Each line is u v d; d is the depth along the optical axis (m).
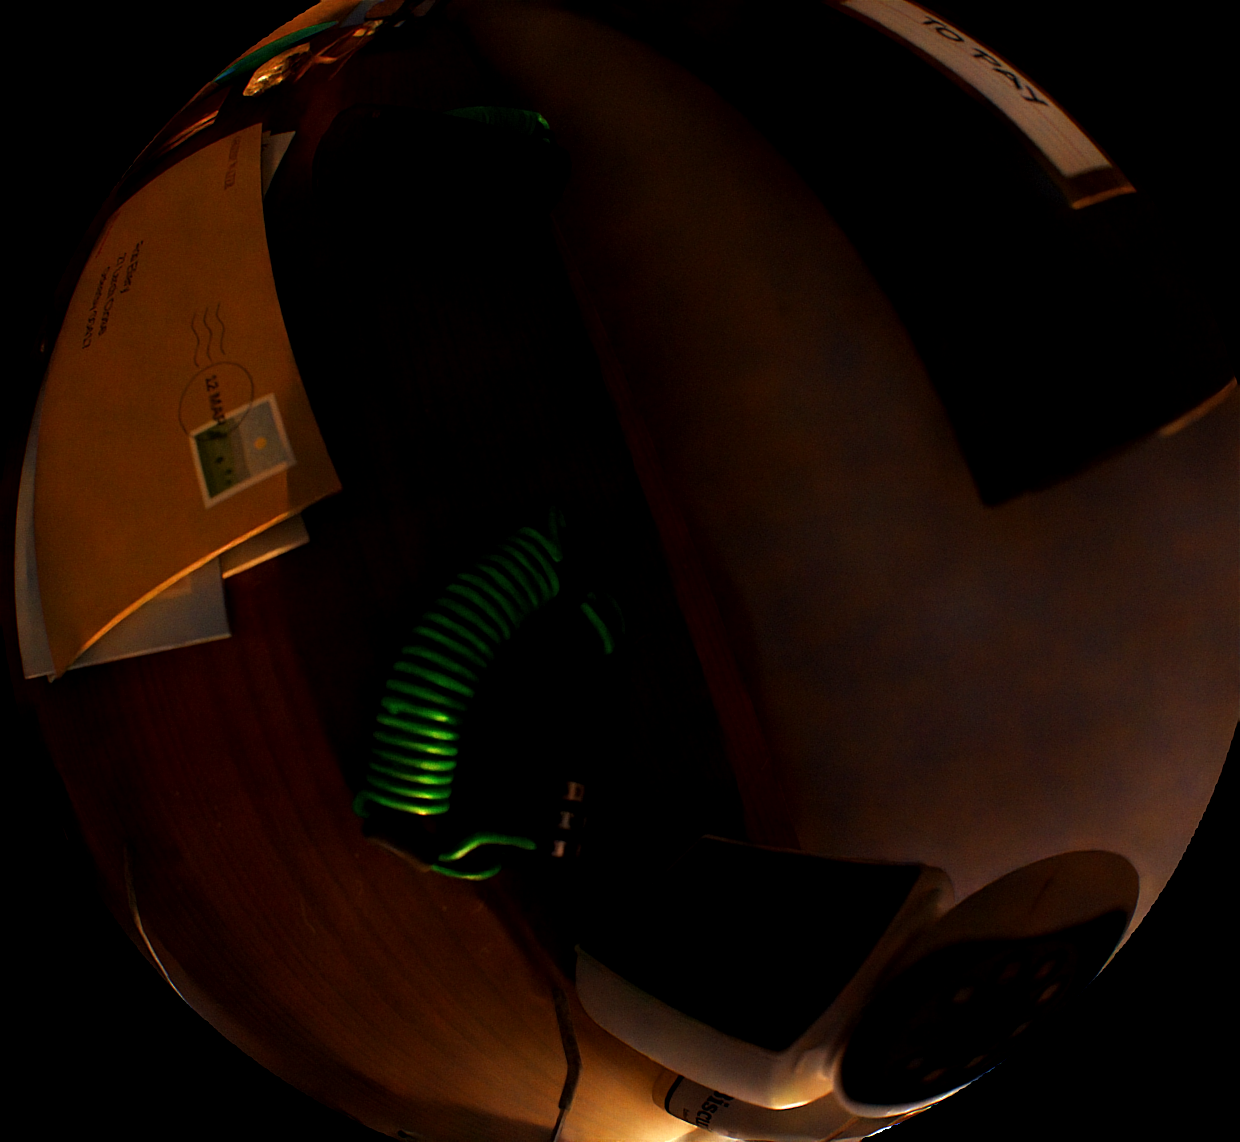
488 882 0.103
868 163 0.056
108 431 0.062
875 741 0.150
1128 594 0.074
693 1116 0.067
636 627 0.149
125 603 0.062
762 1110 0.055
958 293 0.055
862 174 0.058
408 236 0.138
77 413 0.051
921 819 0.138
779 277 0.136
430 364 0.133
